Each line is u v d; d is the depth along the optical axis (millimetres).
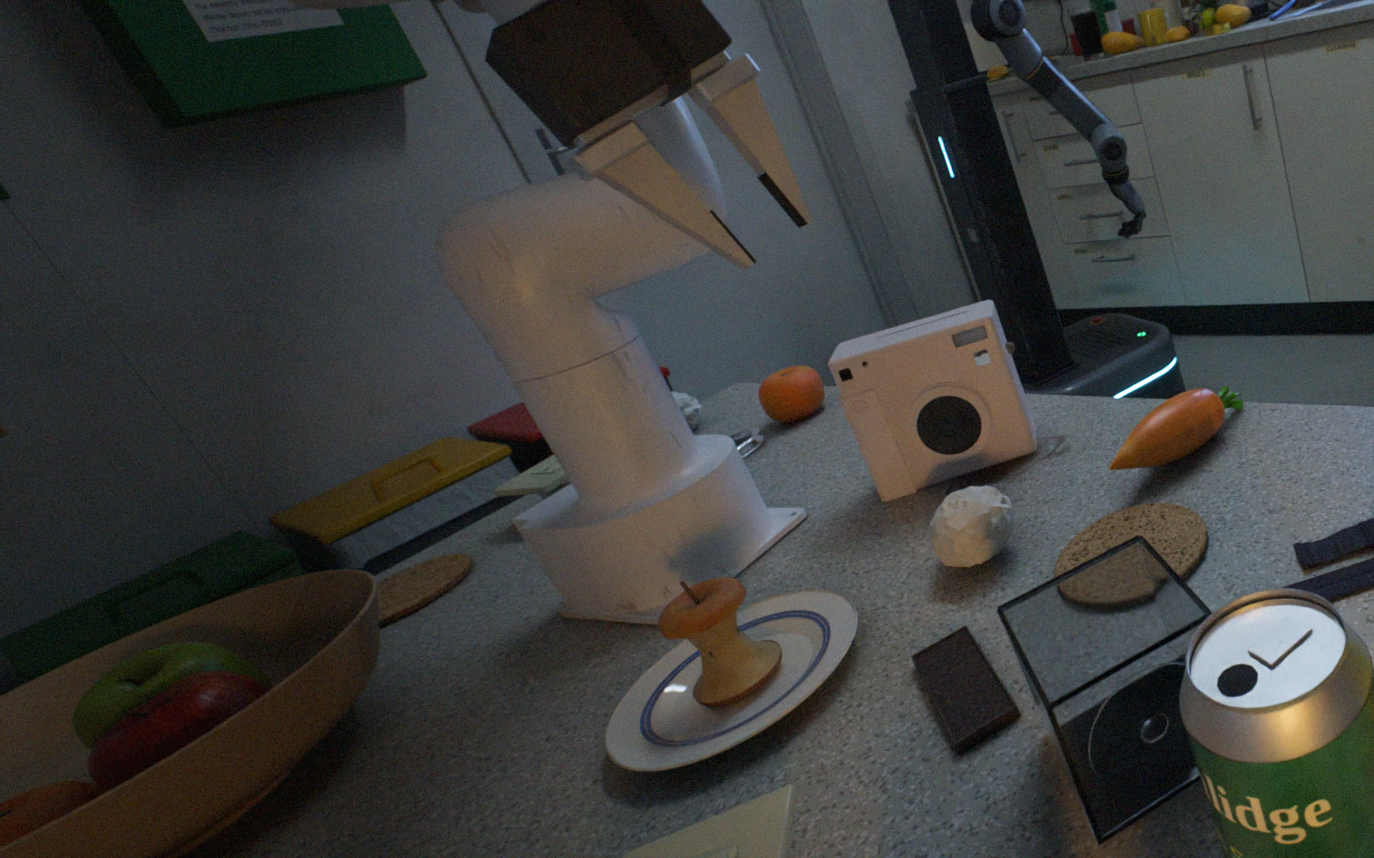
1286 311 2779
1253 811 272
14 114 1507
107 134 1592
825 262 3009
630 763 464
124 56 1577
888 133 3038
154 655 561
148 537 1638
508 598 698
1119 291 2985
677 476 628
